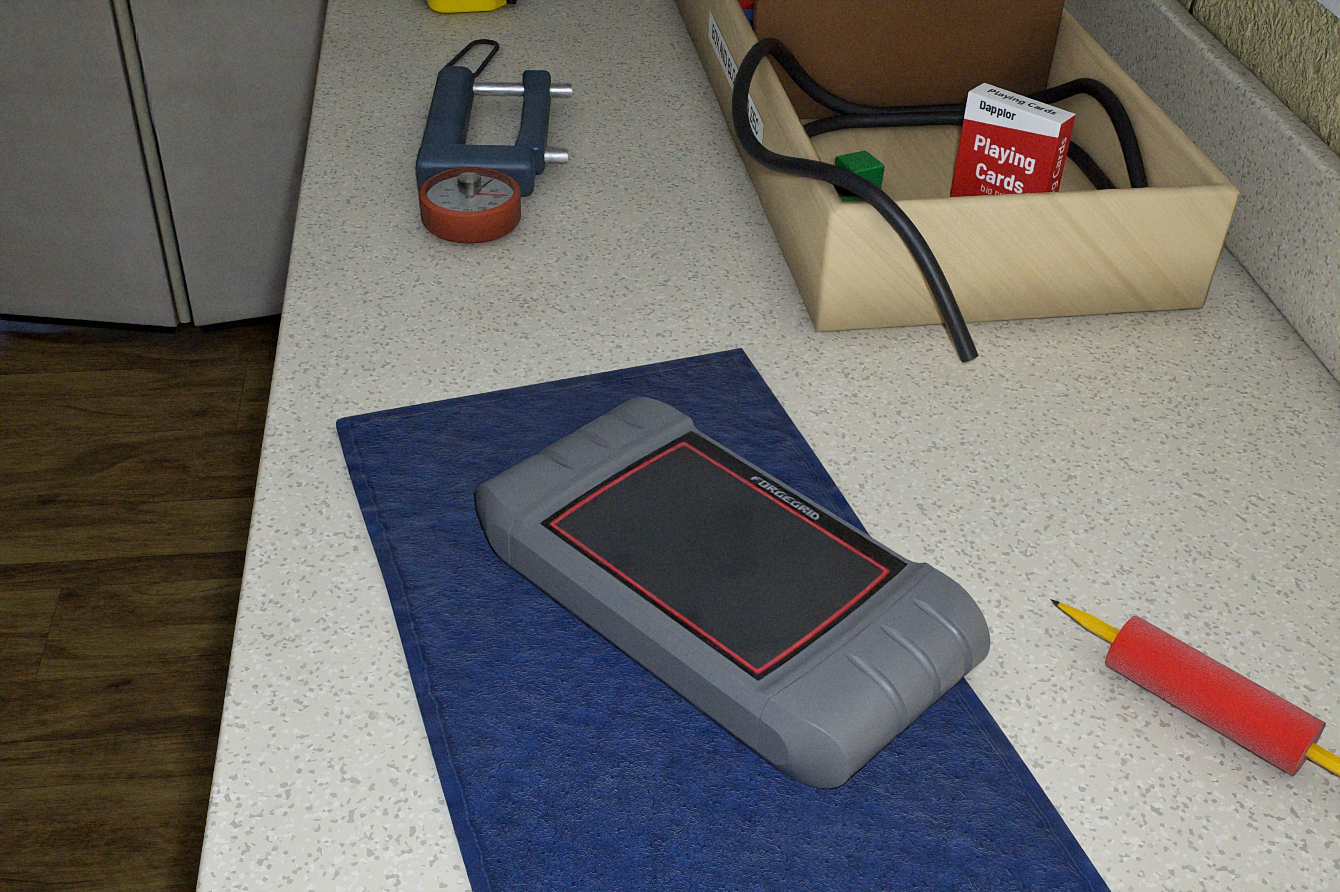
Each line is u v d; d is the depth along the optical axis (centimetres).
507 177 96.8
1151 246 88.0
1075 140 106.0
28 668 165.7
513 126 108.4
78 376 209.8
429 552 71.0
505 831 58.4
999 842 58.8
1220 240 88.6
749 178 103.3
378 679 65.0
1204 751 63.4
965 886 57.1
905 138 106.7
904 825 59.3
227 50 193.4
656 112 111.1
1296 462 79.7
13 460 194.5
